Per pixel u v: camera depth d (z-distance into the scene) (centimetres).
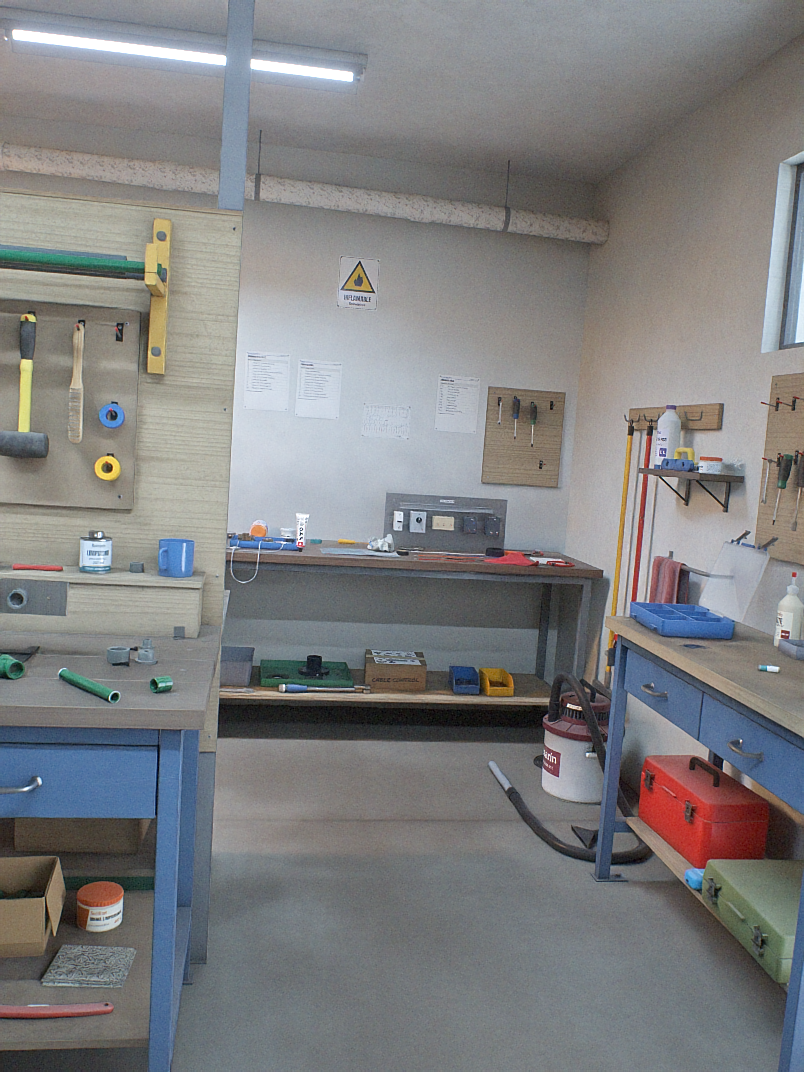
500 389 464.3
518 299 462.6
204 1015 214.8
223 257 217.3
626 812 336.6
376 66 335.6
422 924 263.2
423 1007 224.0
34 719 152.9
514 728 456.3
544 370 468.7
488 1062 205.2
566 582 415.6
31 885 213.7
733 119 325.6
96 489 217.1
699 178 349.7
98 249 212.7
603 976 242.7
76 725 154.1
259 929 254.4
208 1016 214.6
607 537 423.4
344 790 360.3
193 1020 212.7
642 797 293.9
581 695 348.2
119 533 220.6
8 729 155.3
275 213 439.6
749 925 217.7
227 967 235.0
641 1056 210.7
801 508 270.8
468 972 240.5
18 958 194.8
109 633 207.9
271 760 387.8
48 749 156.9
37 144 419.7
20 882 213.1
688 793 267.4
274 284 443.2
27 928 194.0
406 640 472.9
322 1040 208.9
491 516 447.7
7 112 412.8
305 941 250.0
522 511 475.0
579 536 459.8
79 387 210.4
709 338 335.9
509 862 307.0
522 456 470.0
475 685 441.1
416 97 363.4
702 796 262.5
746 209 313.9
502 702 424.6
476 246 456.3
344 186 420.9
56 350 212.2
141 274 205.8
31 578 203.1
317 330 448.7
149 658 185.0
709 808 257.7
